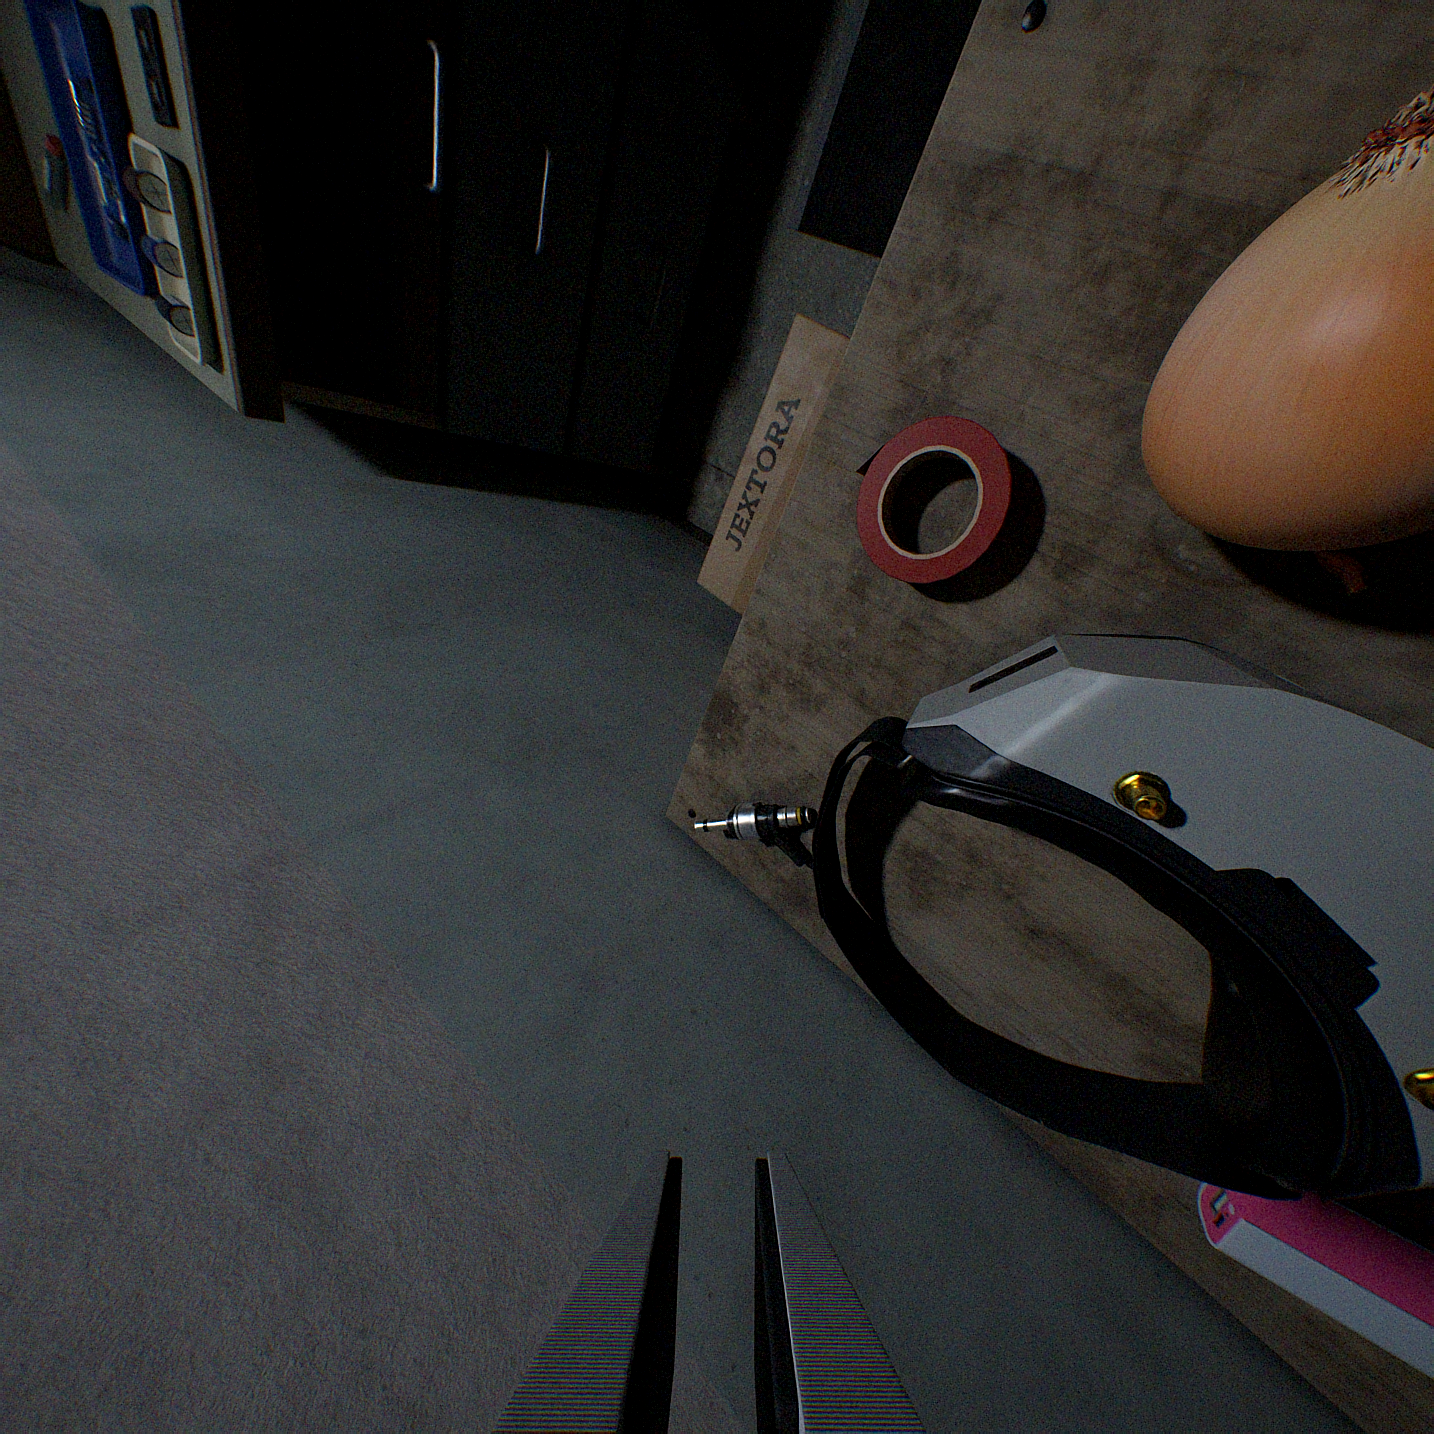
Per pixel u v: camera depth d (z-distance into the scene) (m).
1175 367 0.110
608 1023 0.214
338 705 0.295
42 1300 0.117
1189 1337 0.206
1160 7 0.127
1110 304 0.147
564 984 0.220
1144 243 0.140
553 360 0.721
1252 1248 0.181
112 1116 0.143
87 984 0.162
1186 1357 0.200
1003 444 0.170
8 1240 0.121
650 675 0.474
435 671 0.355
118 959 0.169
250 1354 0.122
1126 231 0.141
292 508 0.459
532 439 0.761
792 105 0.780
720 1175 0.187
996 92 0.147
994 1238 0.207
